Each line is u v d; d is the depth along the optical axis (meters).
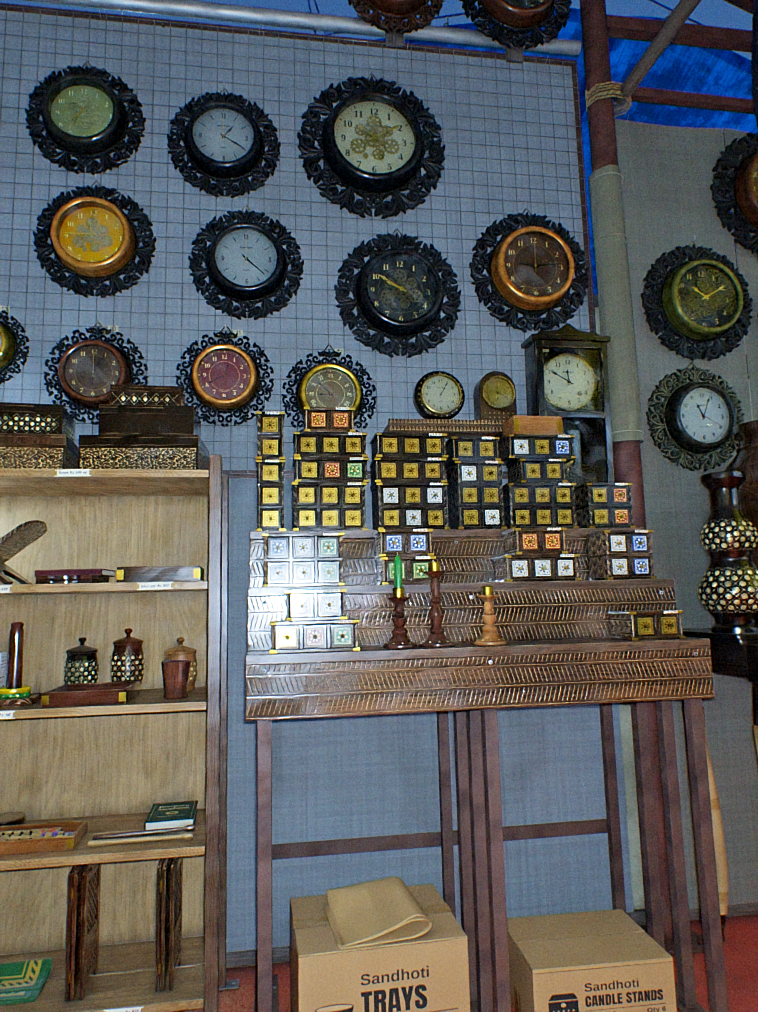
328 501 1.867
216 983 1.590
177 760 1.935
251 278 2.116
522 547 1.798
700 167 2.485
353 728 2.045
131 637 1.898
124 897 1.867
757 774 2.196
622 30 2.505
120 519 2.003
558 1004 1.571
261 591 1.665
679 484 2.298
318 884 1.970
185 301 2.150
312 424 1.891
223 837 1.886
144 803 1.907
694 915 2.133
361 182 2.216
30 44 2.188
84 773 1.895
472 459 1.943
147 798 1.910
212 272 2.099
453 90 2.397
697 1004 1.708
